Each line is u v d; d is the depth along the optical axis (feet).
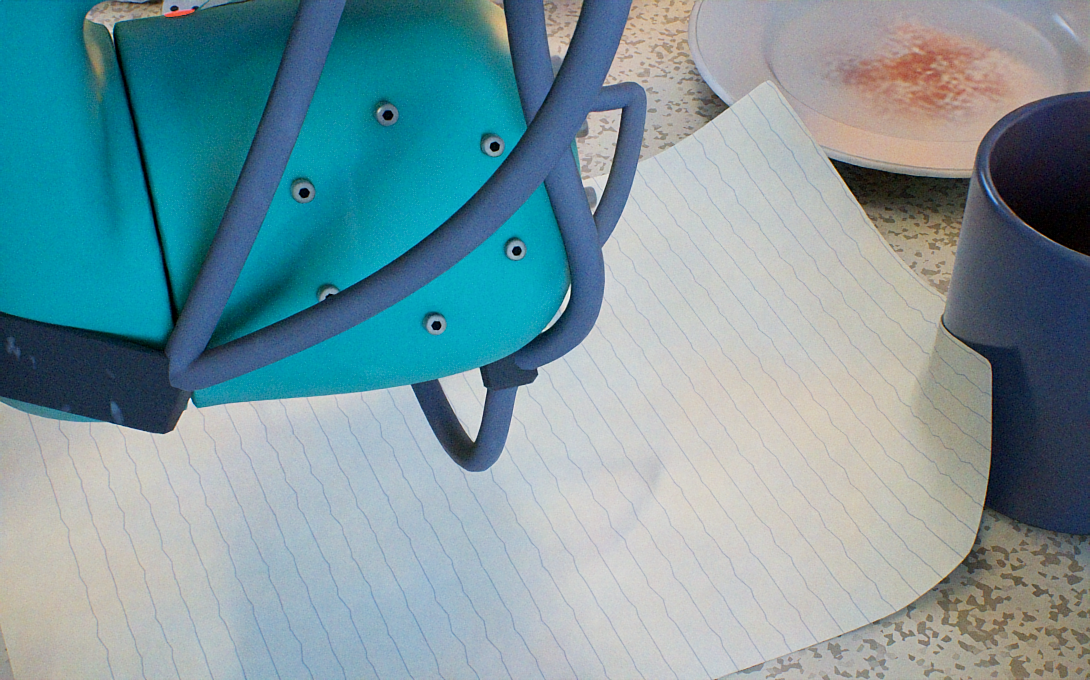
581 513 1.640
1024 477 1.585
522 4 0.917
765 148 1.988
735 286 1.881
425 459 1.691
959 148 1.982
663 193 2.000
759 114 2.003
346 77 0.993
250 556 1.601
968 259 1.534
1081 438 1.529
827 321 1.839
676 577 1.583
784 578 1.582
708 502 1.650
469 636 1.533
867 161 1.946
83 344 0.988
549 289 1.061
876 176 2.029
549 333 1.118
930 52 2.181
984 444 1.538
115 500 1.652
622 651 1.521
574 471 1.680
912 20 2.237
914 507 1.637
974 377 1.545
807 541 1.615
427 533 1.621
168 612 1.553
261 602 1.561
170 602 1.561
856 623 1.542
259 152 0.895
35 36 0.858
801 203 1.956
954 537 1.576
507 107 1.014
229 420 1.730
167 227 0.990
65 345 0.987
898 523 1.627
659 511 1.642
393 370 1.056
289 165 0.987
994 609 1.558
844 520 1.634
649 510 1.643
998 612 1.556
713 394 1.758
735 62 2.105
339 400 1.752
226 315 1.015
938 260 1.916
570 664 1.511
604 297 1.868
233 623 1.544
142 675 1.502
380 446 1.704
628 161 1.435
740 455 1.696
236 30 1.024
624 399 1.753
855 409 1.742
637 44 2.234
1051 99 1.579
